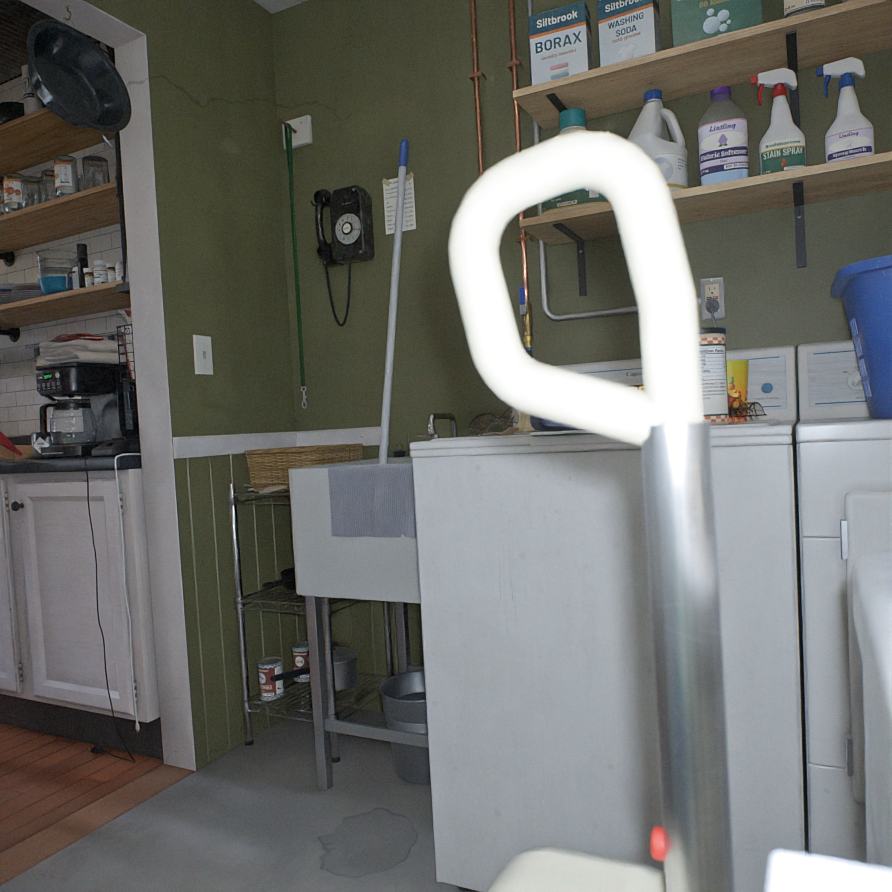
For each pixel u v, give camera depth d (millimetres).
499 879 470
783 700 1156
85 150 2950
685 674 355
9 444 2492
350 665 2307
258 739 2288
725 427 1191
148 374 2077
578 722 1312
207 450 2158
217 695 2177
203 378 2168
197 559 2125
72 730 2353
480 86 2170
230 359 2272
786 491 1136
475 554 1384
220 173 2256
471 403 2245
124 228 2410
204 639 2138
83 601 2181
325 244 2367
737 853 1201
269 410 2429
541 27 1908
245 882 1548
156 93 2038
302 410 2535
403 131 2295
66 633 2226
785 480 1136
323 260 2387
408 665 2336
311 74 2437
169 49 2085
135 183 2057
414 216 2294
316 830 1740
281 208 2516
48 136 2803
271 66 2489
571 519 1295
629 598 1257
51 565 2238
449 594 1414
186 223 2126
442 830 1453
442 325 2274
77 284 2670
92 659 2178
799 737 1152
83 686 2204
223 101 2276
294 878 1554
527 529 1334
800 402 1622
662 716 366
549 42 1902
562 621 1314
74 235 3008
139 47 2020
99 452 2136
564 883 449
